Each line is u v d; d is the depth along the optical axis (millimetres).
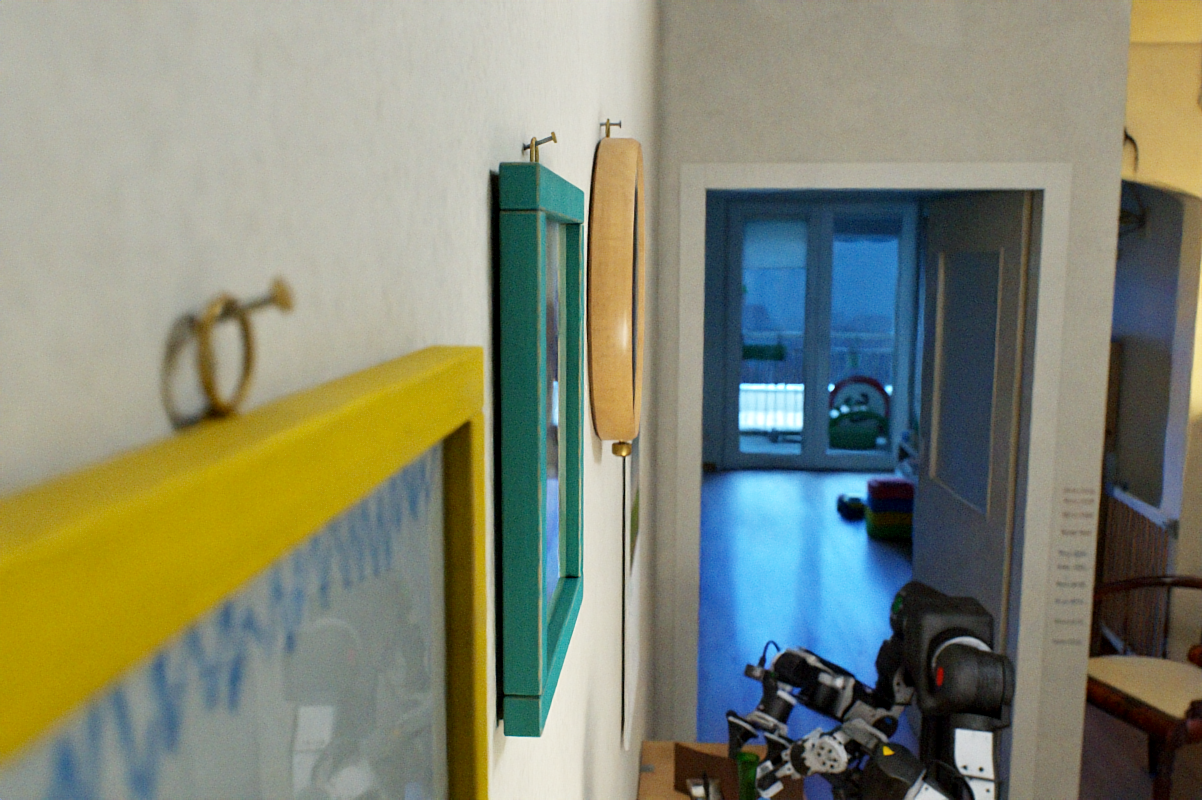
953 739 1573
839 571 6219
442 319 331
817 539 6923
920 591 1895
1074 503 2985
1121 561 4652
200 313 165
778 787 1699
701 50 2894
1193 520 4113
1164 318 4610
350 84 237
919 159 2890
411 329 293
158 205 152
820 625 5305
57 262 127
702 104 2913
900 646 1922
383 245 265
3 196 117
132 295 145
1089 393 2941
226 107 174
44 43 124
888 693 1960
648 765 2010
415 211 296
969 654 1599
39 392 124
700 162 2935
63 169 128
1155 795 3175
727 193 8786
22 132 120
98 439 137
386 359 269
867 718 1934
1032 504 2990
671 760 2034
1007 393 3161
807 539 6922
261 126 188
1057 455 2971
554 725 641
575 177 718
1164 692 3298
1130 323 4963
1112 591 3632
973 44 2839
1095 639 3647
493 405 421
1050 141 2858
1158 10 3377
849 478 8836
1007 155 2872
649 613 2515
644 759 2037
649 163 2106
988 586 3312
